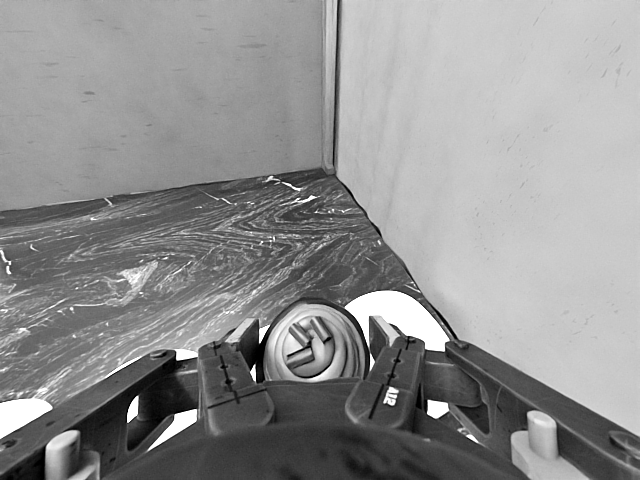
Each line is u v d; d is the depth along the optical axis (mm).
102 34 532
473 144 313
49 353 391
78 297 470
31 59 527
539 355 290
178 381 86
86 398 65
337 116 764
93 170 690
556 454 53
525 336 298
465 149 327
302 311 134
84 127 626
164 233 615
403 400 51
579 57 203
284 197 747
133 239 597
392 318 433
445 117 356
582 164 218
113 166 700
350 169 750
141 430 79
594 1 188
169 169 748
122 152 682
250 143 772
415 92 398
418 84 387
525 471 53
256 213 683
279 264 539
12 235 605
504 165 279
